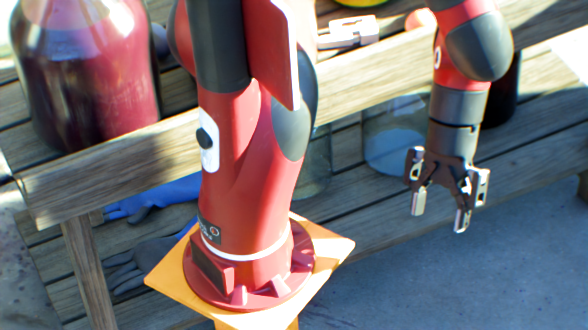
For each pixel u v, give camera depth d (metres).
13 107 2.258
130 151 2.043
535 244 2.713
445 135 1.870
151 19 2.372
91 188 2.068
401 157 2.680
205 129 1.731
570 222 2.741
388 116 2.759
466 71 1.719
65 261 2.593
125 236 2.619
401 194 2.614
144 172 2.090
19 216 2.686
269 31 1.545
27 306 2.749
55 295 2.541
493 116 2.728
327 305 2.668
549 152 2.645
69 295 2.537
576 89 2.753
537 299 2.622
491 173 2.625
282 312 1.927
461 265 2.698
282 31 1.520
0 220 2.917
